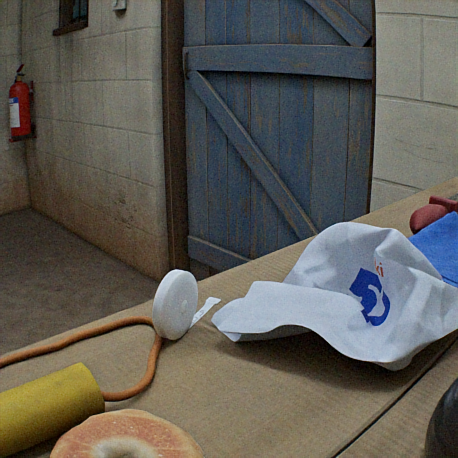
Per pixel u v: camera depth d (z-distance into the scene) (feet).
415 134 3.863
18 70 9.309
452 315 1.121
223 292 1.508
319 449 0.874
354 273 1.354
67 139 8.816
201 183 6.848
